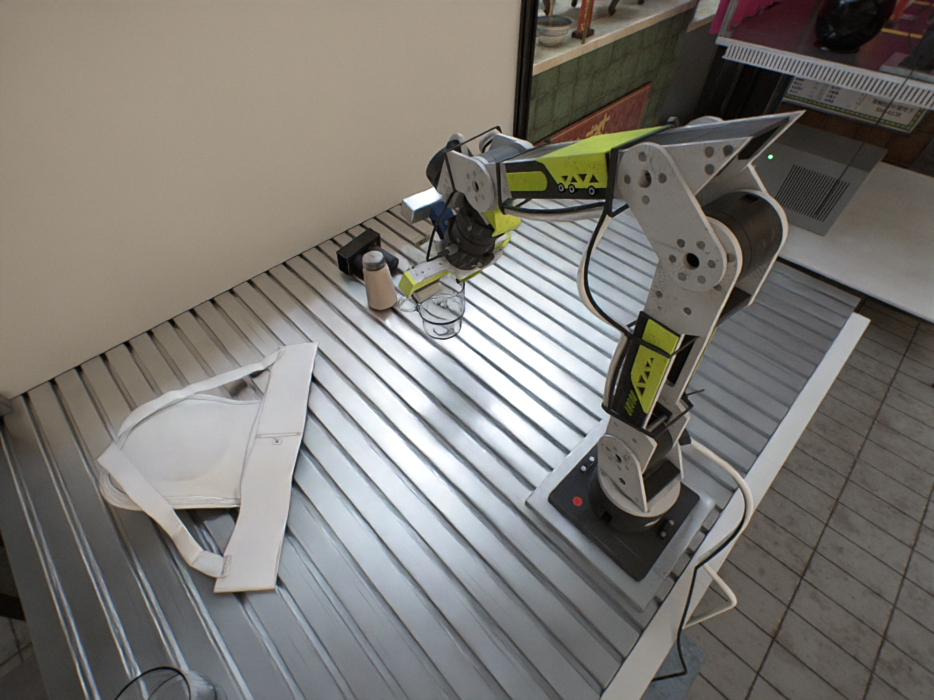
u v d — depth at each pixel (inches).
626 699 18.71
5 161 22.43
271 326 32.39
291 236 36.27
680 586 21.44
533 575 21.69
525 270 36.23
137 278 29.79
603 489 20.57
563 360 30.22
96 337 30.01
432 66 36.84
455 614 20.63
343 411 28.27
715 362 30.23
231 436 25.01
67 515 23.69
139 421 24.80
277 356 30.01
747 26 61.35
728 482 24.64
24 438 26.63
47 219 24.83
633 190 12.11
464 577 21.63
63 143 23.58
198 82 26.26
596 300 33.94
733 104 110.08
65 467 25.42
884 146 92.62
